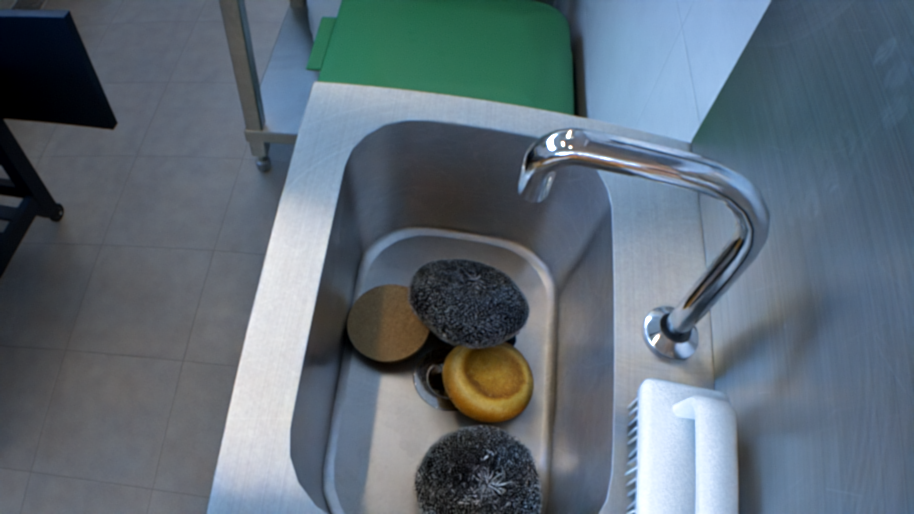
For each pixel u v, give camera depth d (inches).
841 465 10.13
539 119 17.86
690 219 17.05
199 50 64.02
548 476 20.12
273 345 15.96
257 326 16.09
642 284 16.47
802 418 11.53
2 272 52.18
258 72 62.89
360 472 20.34
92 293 56.18
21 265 57.11
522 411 19.98
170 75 63.04
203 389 53.82
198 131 60.78
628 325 16.16
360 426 20.69
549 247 21.32
